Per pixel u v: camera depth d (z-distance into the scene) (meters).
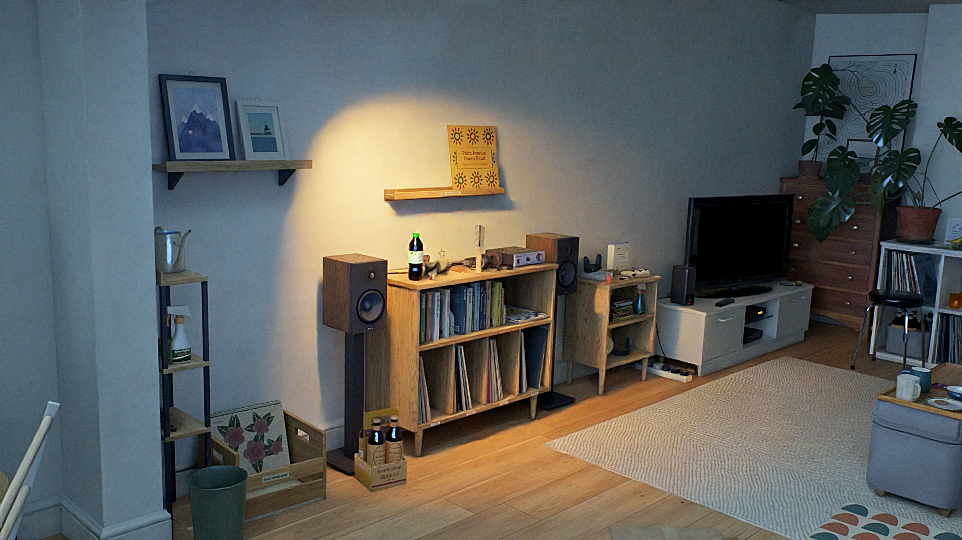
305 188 3.592
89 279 2.707
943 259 5.391
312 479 3.444
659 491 3.572
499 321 4.106
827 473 3.792
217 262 3.359
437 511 3.324
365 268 3.529
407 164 3.960
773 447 4.078
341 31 3.606
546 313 4.321
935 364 5.485
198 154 3.172
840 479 3.739
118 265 2.739
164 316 2.894
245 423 3.432
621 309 4.852
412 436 4.083
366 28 3.692
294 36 3.454
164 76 3.087
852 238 6.178
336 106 3.642
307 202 3.609
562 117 4.678
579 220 4.911
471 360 4.099
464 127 4.168
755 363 5.527
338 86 3.635
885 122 5.667
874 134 6.313
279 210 3.520
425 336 3.783
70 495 3.020
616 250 4.968
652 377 5.150
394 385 3.811
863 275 6.150
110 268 2.722
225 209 3.350
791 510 3.423
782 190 6.505
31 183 2.848
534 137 4.542
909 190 5.635
